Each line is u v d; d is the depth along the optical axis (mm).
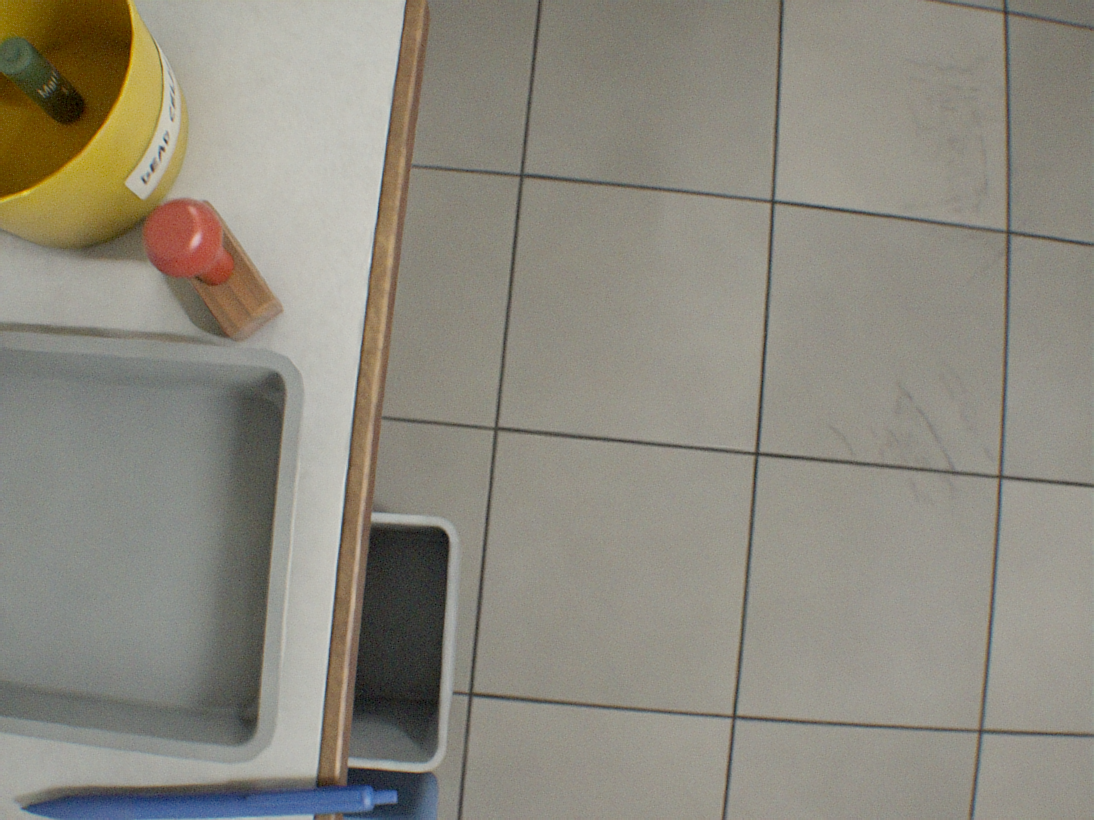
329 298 384
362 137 390
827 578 1349
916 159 1406
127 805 356
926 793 1322
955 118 1413
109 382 377
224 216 387
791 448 1365
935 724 1331
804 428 1368
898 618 1345
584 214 1393
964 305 1387
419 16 395
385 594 1338
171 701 367
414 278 1383
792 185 1400
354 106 391
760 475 1361
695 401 1370
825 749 1327
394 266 392
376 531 1341
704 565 1350
